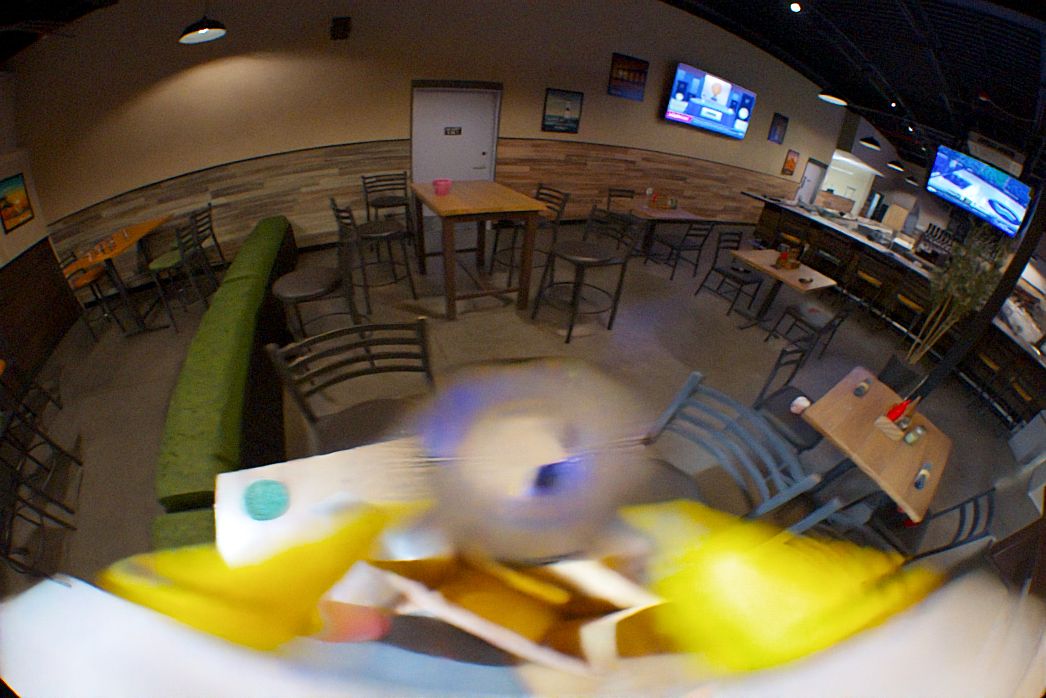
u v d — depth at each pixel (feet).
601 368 8.031
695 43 10.904
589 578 0.869
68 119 3.287
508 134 12.313
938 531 3.910
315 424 3.485
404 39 7.873
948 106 6.665
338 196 11.454
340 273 6.115
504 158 13.028
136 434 4.815
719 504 5.216
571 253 7.458
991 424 6.594
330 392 6.712
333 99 8.685
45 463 3.190
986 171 6.352
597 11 8.793
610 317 9.031
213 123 7.196
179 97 5.751
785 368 8.556
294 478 1.904
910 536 2.928
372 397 6.736
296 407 6.265
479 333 8.775
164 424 5.229
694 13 9.432
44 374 5.141
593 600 1.041
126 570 2.516
